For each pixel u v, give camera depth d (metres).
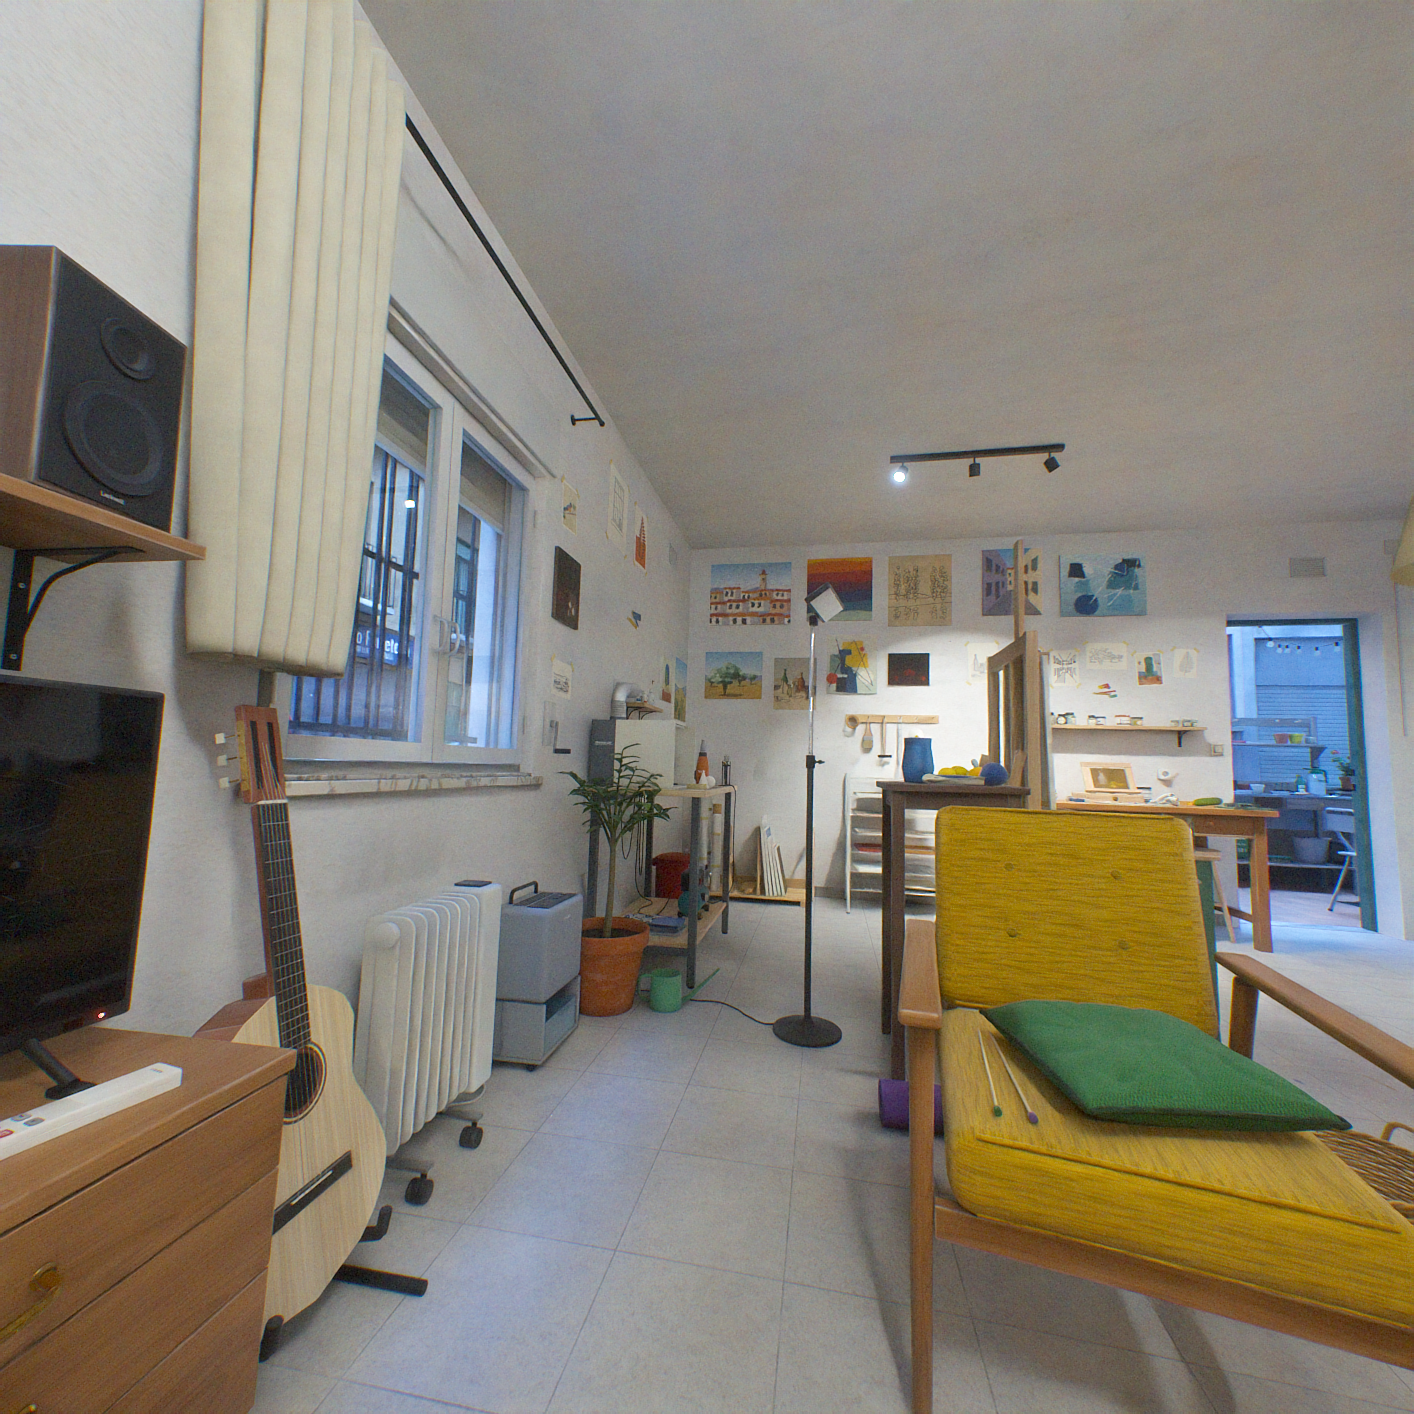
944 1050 1.254
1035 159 1.853
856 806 4.747
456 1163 1.507
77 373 0.759
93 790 0.811
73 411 0.751
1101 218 2.041
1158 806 3.775
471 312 1.955
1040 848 1.507
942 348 2.660
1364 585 4.269
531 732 2.441
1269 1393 1.024
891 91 1.680
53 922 0.774
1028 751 2.405
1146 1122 0.933
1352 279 2.277
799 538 4.861
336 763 1.530
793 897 4.410
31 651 0.914
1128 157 1.845
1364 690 4.361
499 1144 1.584
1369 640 4.329
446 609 1.907
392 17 1.557
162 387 0.866
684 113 1.747
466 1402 0.960
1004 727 2.747
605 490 3.184
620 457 3.406
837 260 2.221
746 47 1.589
